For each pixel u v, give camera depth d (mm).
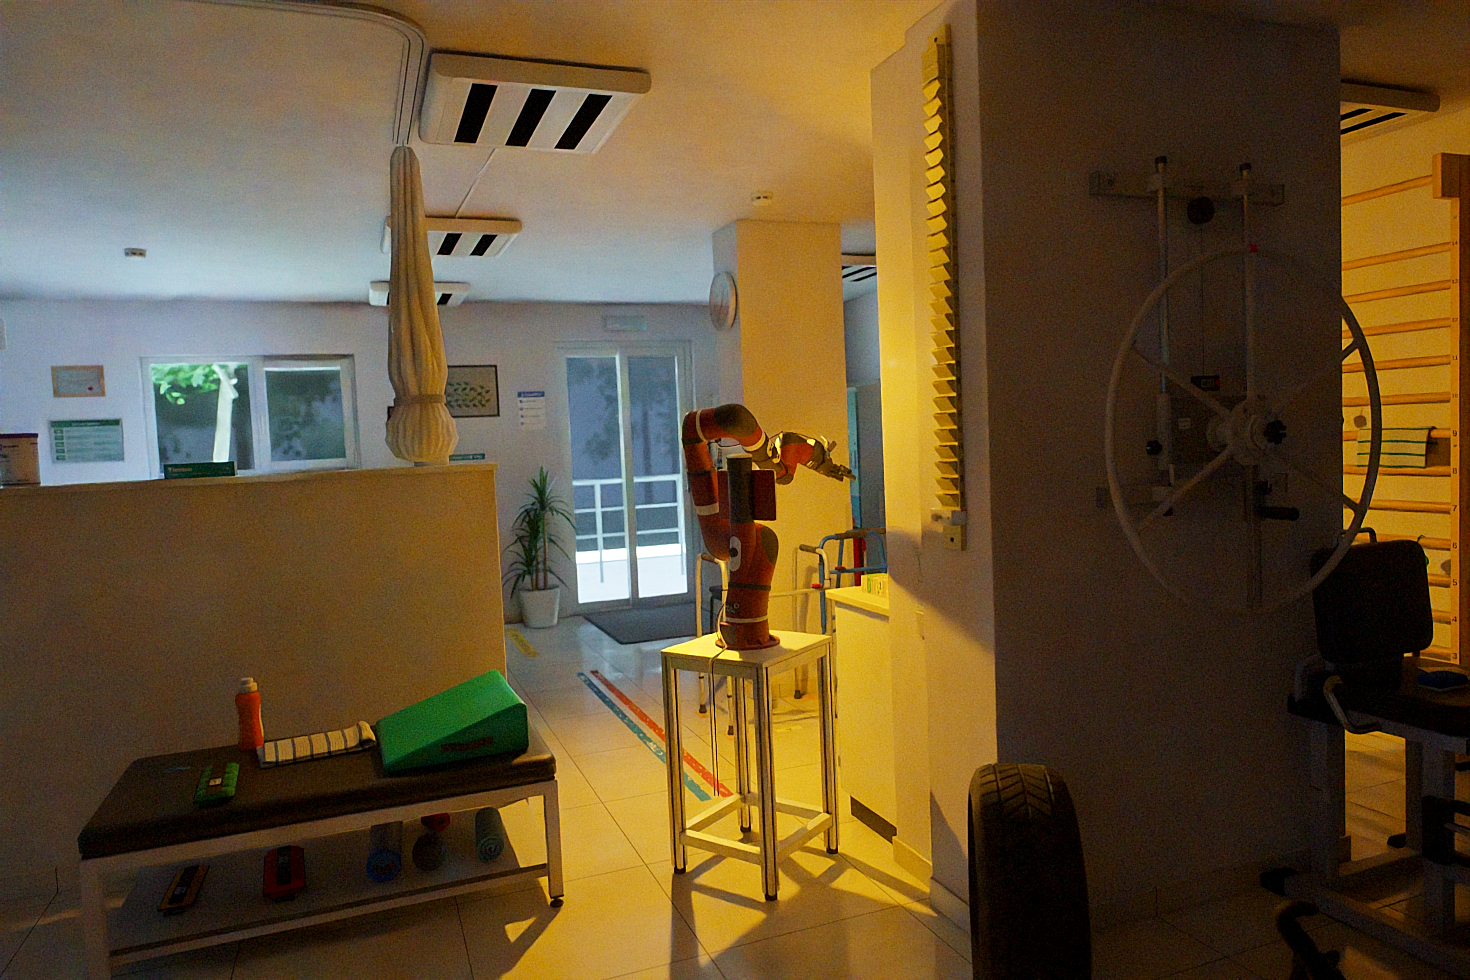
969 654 2556
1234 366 2713
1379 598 2740
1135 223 2564
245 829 2568
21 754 3096
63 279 5664
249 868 2959
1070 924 1881
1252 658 2783
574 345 7672
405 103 2993
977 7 2359
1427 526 3813
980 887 1969
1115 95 2524
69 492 3117
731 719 4462
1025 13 2411
